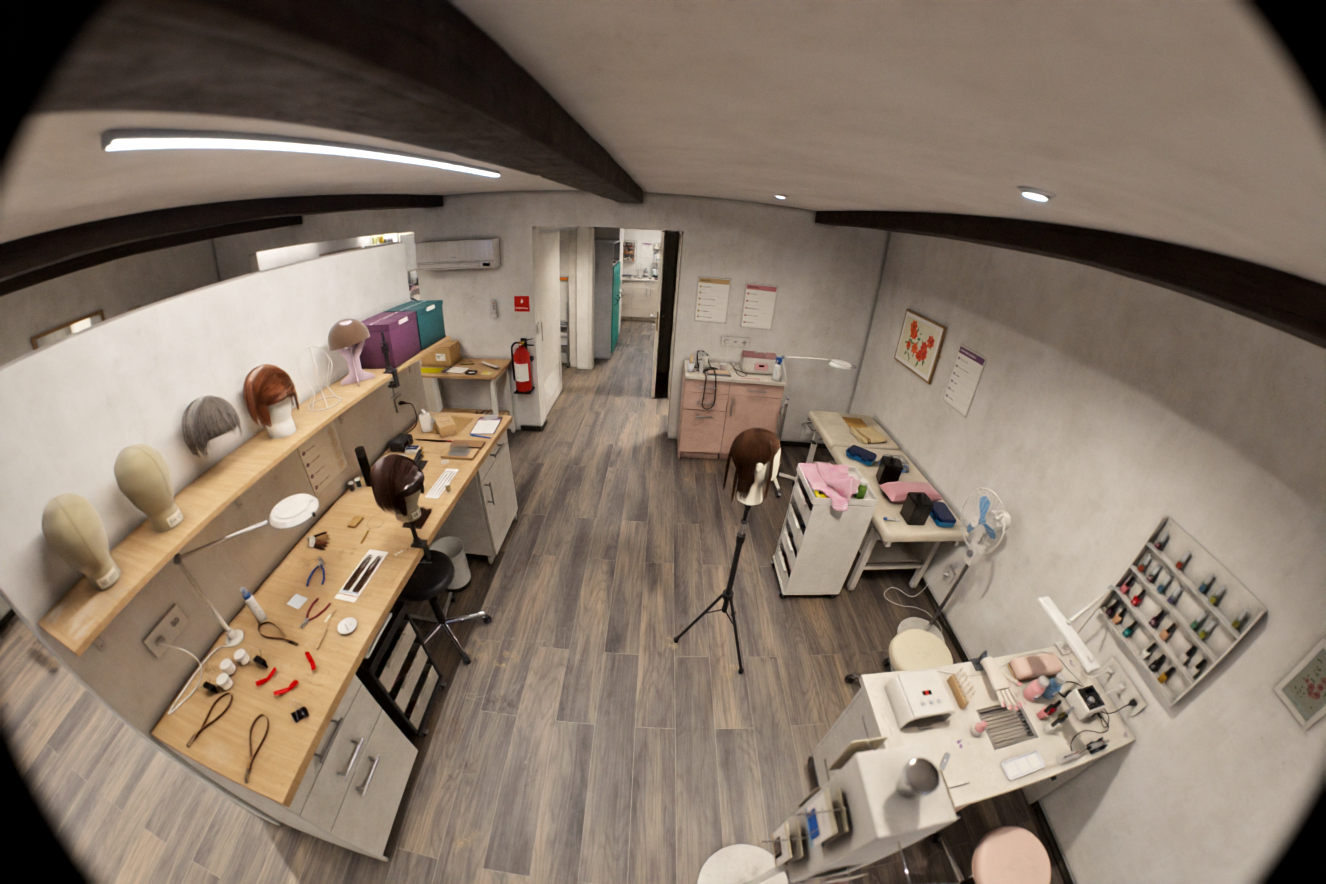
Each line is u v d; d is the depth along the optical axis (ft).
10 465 1.182
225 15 0.308
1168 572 3.461
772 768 5.682
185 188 2.482
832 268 11.968
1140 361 4.078
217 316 3.415
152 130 1.017
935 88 1.315
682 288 12.323
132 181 1.601
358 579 4.705
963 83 1.182
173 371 2.913
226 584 3.673
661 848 4.563
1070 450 5.399
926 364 9.646
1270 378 2.236
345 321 5.280
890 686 4.380
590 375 19.667
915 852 4.317
